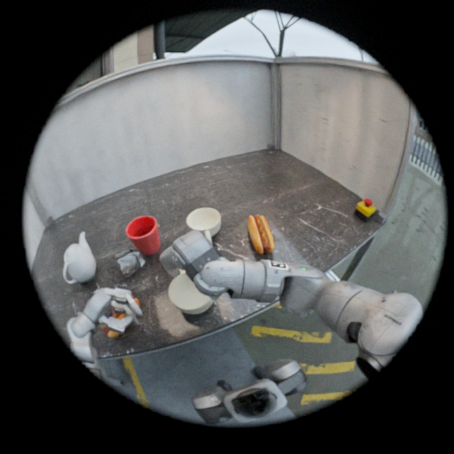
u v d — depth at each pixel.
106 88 0.603
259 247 0.554
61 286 0.455
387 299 0.126
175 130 0.939
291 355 0.919
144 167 0.976
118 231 0.691
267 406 0.224
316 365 0.827
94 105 0.621
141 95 0.730
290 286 0.263
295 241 0.617
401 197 2.157
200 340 1.039
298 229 0.659
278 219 0.705
